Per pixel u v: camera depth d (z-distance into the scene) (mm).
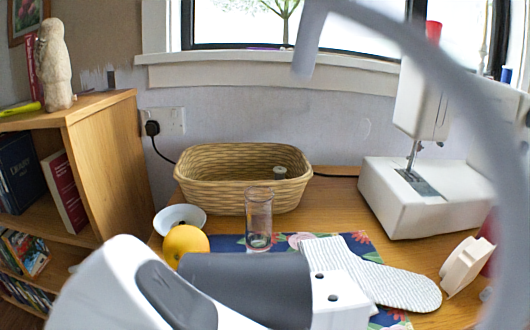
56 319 52
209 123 613
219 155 546
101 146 421
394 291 265
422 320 227
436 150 660
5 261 520
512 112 307
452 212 338
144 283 56
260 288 106
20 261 500
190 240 281
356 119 616
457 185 373
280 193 407
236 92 581
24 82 518
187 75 545
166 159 592
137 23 491
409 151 659
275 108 601
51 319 53
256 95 585
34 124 301
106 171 442
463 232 371
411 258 328
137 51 522
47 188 580
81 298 52
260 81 558
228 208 415
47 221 460
